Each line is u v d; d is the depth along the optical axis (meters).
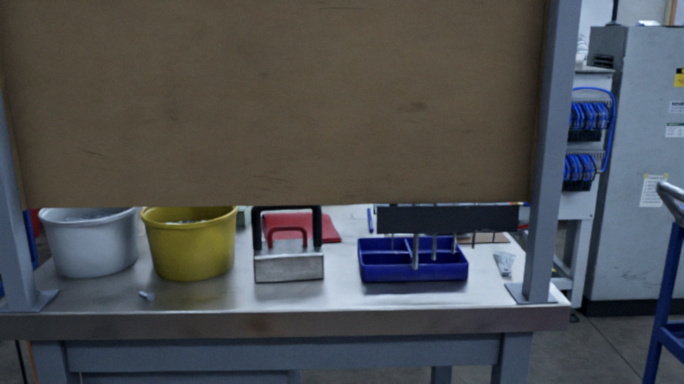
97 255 0.850
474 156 0.753
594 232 2.389
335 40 0.703
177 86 0.713
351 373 2.099
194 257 0.835
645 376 1.431
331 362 0.834
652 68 2.139
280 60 0.708
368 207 1.187
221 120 0.728
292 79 0.715
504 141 0.748
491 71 0.720
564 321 0.781
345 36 0.702
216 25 0.693
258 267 0.834
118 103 0.717
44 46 0.693
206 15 0.689
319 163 0.749
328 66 0.712
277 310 0.763
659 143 2.229
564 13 0.659
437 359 0.839
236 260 0.927
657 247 2.365
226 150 0.740
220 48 0.701
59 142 0.730
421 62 0.714
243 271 0.885
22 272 0.739
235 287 0.830
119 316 0.757
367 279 0.840
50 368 0.809
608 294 2.425
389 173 0.756
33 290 0.766
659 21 7.047
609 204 2.300
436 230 0.772
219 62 0.706
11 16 0.681
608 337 2.326
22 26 0.685
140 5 0.683
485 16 0.699
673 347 1.311
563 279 2.427
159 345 0.817
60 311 0.757
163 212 0.925
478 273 0.873
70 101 0.714
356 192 0.763
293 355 0.829
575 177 2.197
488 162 0.756
